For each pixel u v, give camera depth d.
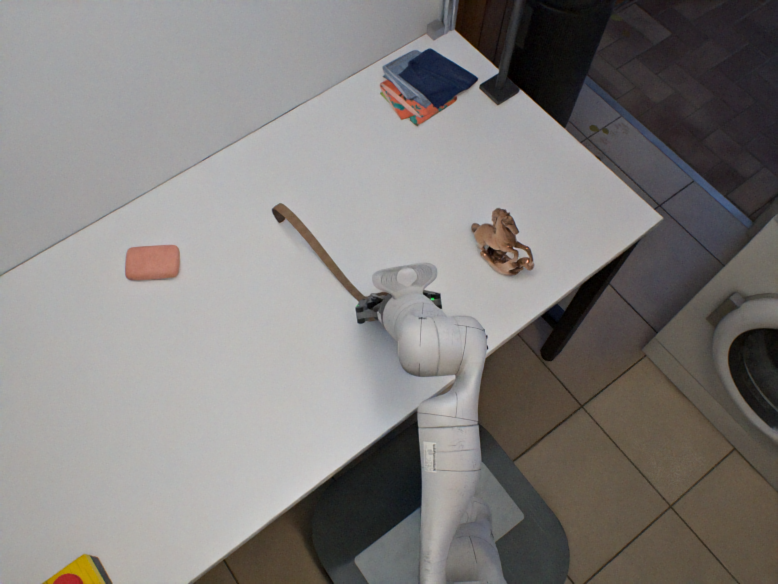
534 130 1.356
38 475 1.043
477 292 1.196
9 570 0.984
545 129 1.358
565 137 1.350
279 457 1.063
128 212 1.253
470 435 0.756
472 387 0.764
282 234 1.239
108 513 1.021
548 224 1.260
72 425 1.078
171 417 1.087
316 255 1.222
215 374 1.120
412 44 1.451
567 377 1.915
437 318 0.787
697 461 1.818
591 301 1.553
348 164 1.310
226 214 1.255
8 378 1.110
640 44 2.481
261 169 1.301
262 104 1.298
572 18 1.569
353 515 1.453
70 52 0.956
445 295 1.192
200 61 1.120
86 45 0.964
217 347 1.141
